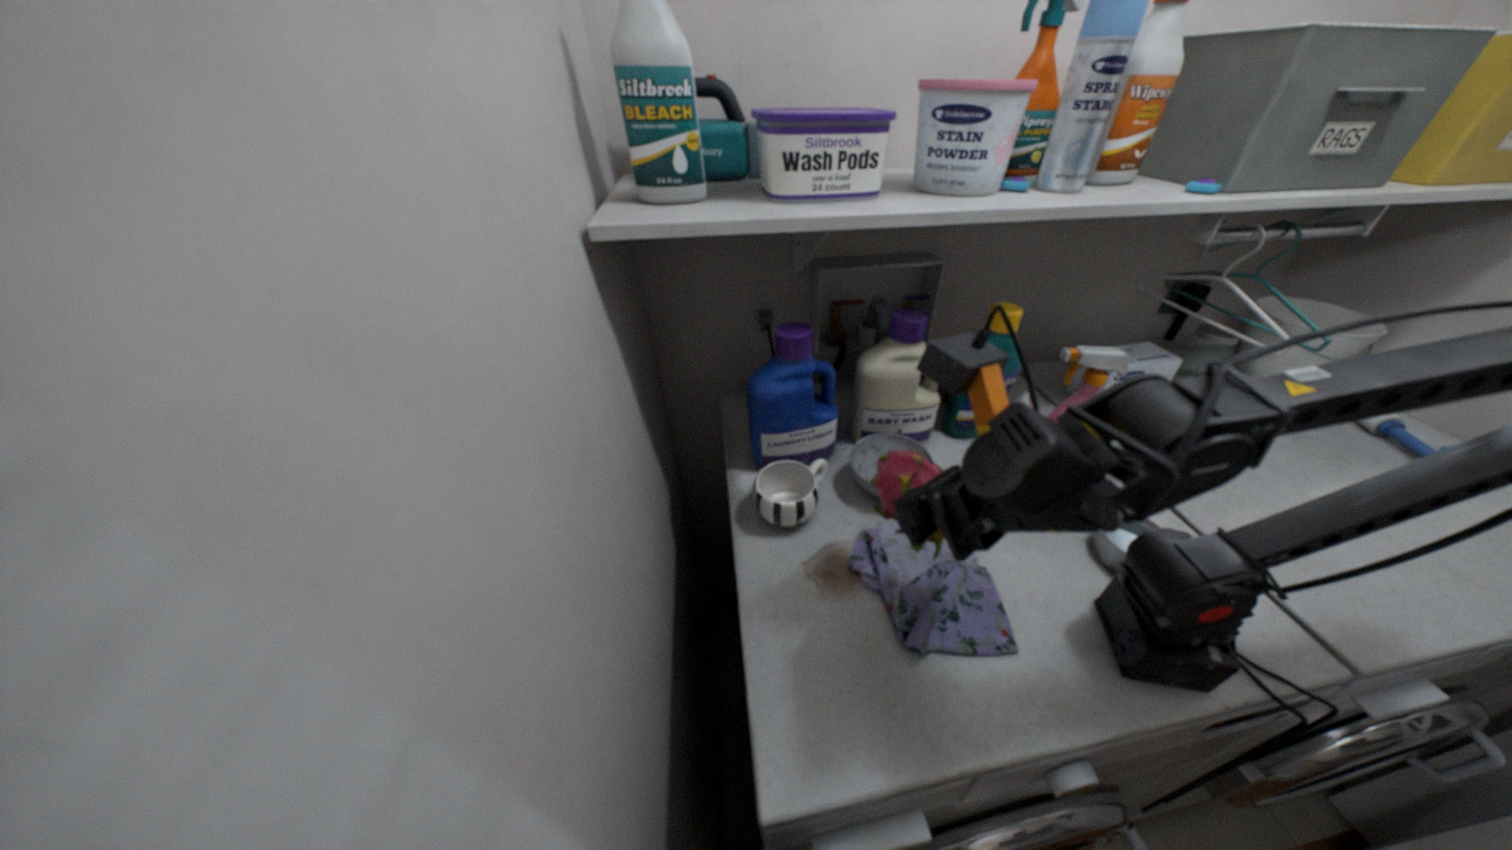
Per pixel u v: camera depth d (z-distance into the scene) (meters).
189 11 0.131
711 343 0.994
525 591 0.292
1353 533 0.410
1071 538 0.672
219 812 0.060
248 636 0.066
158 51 0.123
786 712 0.485
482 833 0.113
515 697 0.265
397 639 0.182
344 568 0.162
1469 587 0.610
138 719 0.053
